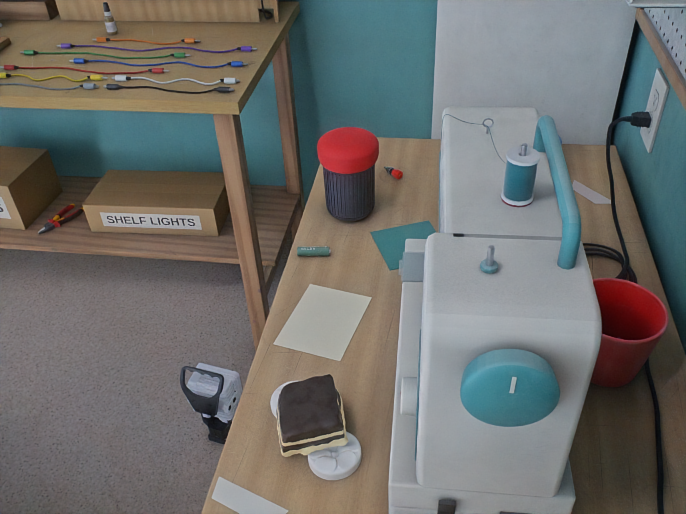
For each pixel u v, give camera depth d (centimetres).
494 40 122.3
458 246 54.4
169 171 207.9
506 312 48.7
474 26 121.3
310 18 187.4
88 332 198.8
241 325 198.2
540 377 46.4
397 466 63.1
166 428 170.0
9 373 187.3
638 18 108.3
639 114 107.5
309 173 220.0
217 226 194.8
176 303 207.1
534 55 122.9
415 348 74.9
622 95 127.7
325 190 107.2
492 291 49.9
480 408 49.0
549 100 127.8
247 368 184.7
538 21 119.0
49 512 153.0
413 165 121.8
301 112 206.3
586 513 67.6
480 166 63.9
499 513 62.6
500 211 57.9
